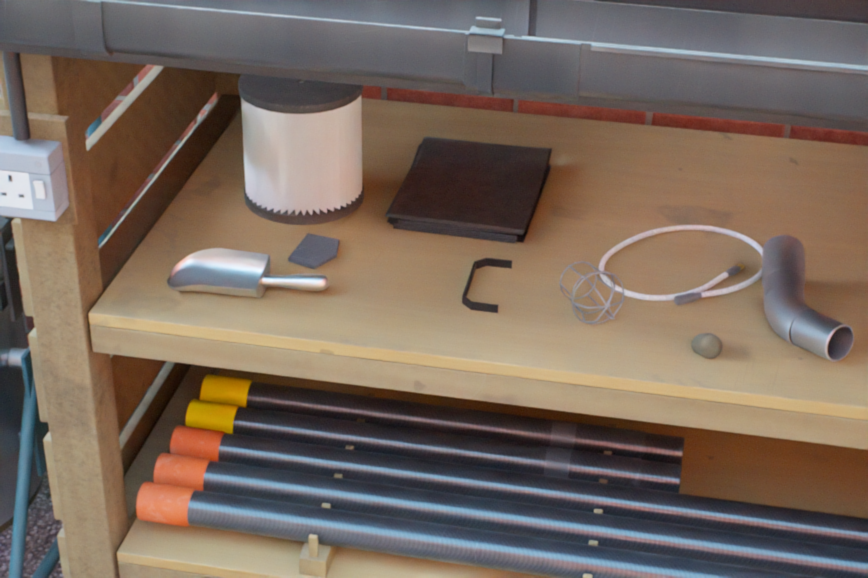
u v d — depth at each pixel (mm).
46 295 1950
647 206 2233
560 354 1891
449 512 2143
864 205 2246
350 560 2157
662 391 1846
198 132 2470
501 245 2126
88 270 1956
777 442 2412
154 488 2159
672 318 1968
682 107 1586
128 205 2817
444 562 2157
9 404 2459
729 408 1840
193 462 2212
